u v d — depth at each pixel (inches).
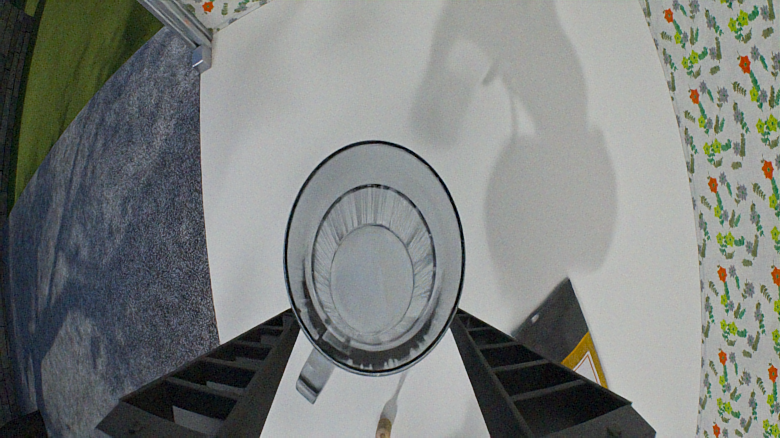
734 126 7.90
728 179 8.94
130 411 2.13
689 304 12.07
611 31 14.01
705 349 11.15
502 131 14.67
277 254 15.82
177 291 48.94
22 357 63.32
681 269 12.38
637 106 13.53
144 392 2.53
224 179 16.61
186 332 48.14
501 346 4.12
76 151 58.47
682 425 11.35
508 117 14.67
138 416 2.12
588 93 14.08
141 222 51.48
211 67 17.41
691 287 12.12
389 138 15.42
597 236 13.57
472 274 14.43
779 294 4.92
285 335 4.53
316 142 15.93
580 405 2.92
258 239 16.03
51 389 56.99
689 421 11.22
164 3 12.29
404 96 15.47
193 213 49.35
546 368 3.51
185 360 47.87
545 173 14.22
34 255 61.93
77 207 56.64
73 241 56.27
